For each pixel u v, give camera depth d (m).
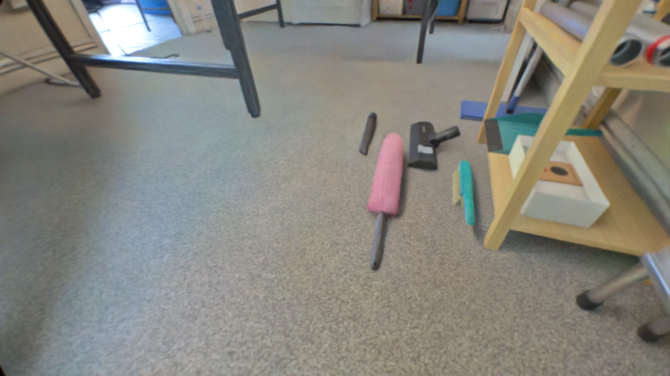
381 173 0.785
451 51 1.972
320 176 0.892
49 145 1.092
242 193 0.838
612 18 0.333
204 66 1.123
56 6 1.700
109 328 0.539
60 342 0.522
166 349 0.507
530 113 0.894
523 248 0.657
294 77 1.624
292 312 0.554
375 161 0.947
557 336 0.507
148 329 0.536
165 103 1.385
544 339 0.503
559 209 0.568
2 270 0.648
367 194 0.820
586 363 0.473
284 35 2.512
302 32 2.590
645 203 0.633
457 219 0.734
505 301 0.559
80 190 0.870
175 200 0.821
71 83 1.595
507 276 0.602
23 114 1.329
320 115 1.228
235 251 0.673
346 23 2.707
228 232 0.720
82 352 0.507
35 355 0.504
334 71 1.688
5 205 0.825
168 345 0.512
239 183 0.875
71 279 0.625
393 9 2.839
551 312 0.540
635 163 0.694
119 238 0.714
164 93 1.490
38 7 1.183
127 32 2.827
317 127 1.144
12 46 1.547
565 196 0.546
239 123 1.192
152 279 0.619
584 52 0.368
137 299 0.584
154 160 0.990
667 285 0.367
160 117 1.262
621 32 0.339
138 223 0.753
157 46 2.325
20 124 1.246
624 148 0.745
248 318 0.547
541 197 0.563
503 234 0.614
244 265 0.642
